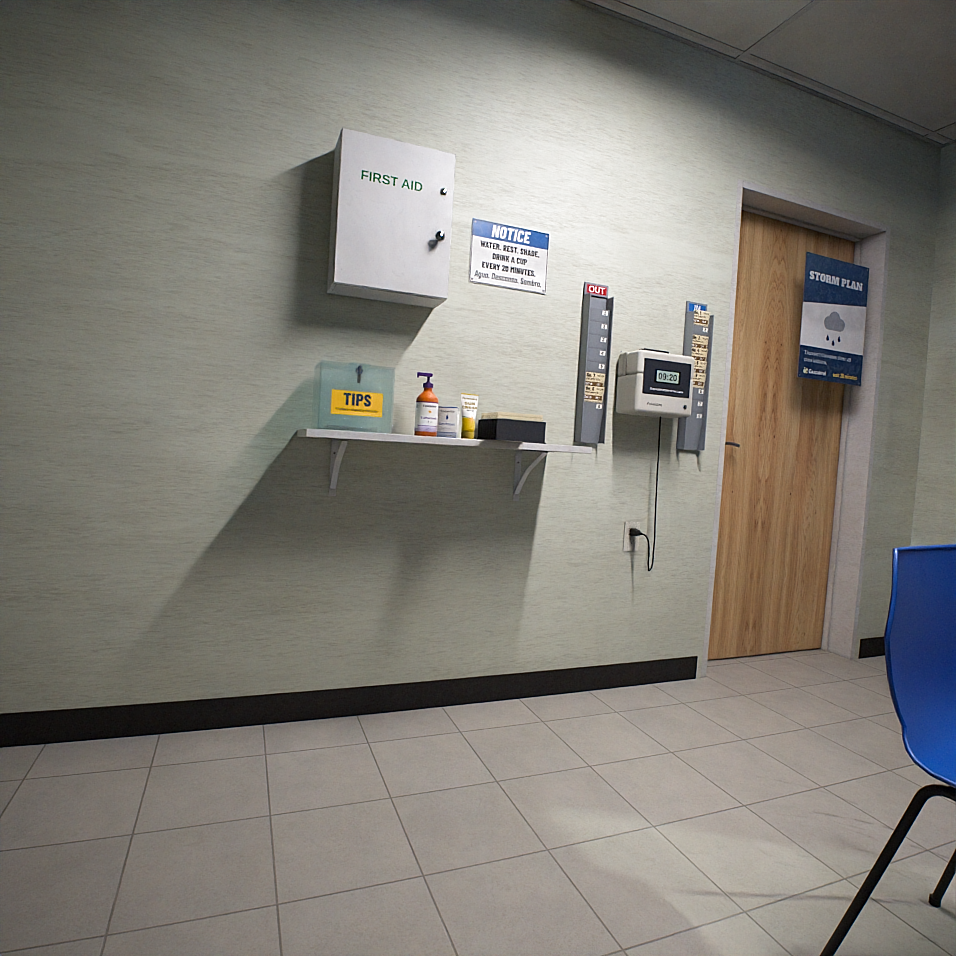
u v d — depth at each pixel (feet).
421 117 6.491
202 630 6.038
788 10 6.934
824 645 9.971
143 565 5.805
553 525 7.416
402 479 6.688
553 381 7.284
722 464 8.320
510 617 7.286
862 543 9.482
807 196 8.586
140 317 5.654
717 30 7.379
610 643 7.841
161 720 5.938
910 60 7.599
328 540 6.438
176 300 5.756
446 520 6.907
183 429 5.856
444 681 7.016
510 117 6.861
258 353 6.059
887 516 9.662
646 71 7.476
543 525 7.365
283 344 6.140
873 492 9.498
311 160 6.113
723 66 7.903
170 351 5.767
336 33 6.111
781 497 9.466
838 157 8.767
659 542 8.016
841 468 9.818
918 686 3.474
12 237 5.235
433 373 6.736
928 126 9.055
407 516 6.737
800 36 7.356
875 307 9.385
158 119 5.587
